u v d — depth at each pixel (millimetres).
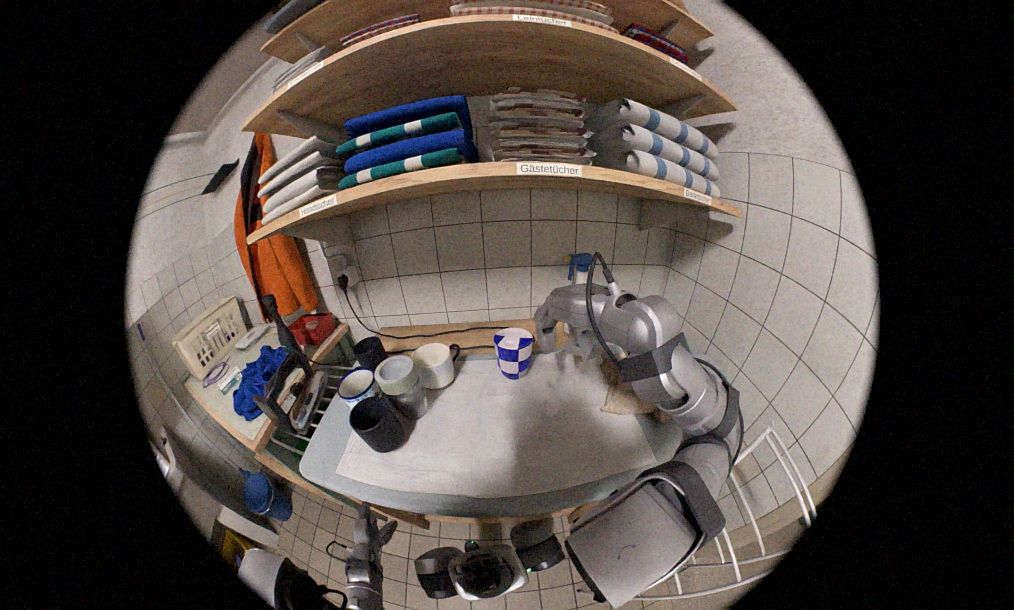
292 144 390
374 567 131
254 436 233
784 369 197
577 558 58
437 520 646
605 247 673
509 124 265
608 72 255
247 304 662
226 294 608
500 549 225
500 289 728
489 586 130
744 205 293
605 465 278
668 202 464
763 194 216
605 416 370
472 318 775
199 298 396
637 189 332
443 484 268
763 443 200
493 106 257
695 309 562
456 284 711
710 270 479
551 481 269
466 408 417
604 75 272
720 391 131
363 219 581
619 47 157
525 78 337
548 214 618
